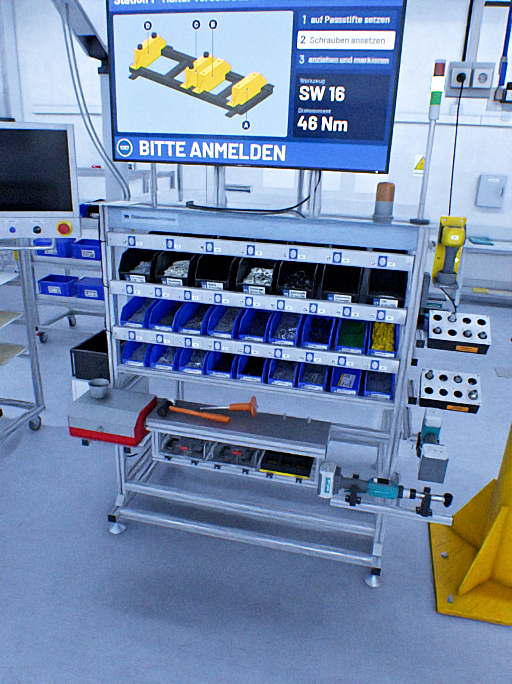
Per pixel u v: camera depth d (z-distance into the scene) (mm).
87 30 2341
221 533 2413
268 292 2076
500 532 2203
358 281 2156
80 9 2221
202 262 2184
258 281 2150
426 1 5830
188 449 2202
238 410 2181
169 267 2258
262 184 6959
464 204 6461
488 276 6679
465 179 6363
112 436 2129
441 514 1971
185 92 1977
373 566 2233
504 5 2154
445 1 5786
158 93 2002
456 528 2572
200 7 1864
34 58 7094
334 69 1833
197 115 1996
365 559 2274
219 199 2156
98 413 2133
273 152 1977
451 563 2377
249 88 1920
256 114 1945
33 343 3190
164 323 2313
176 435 2334
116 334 2236
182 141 2043
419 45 5996
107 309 2236
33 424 3342
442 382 1863
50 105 7267
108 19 1950
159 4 1892
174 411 2203
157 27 1921
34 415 3282
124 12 1929
